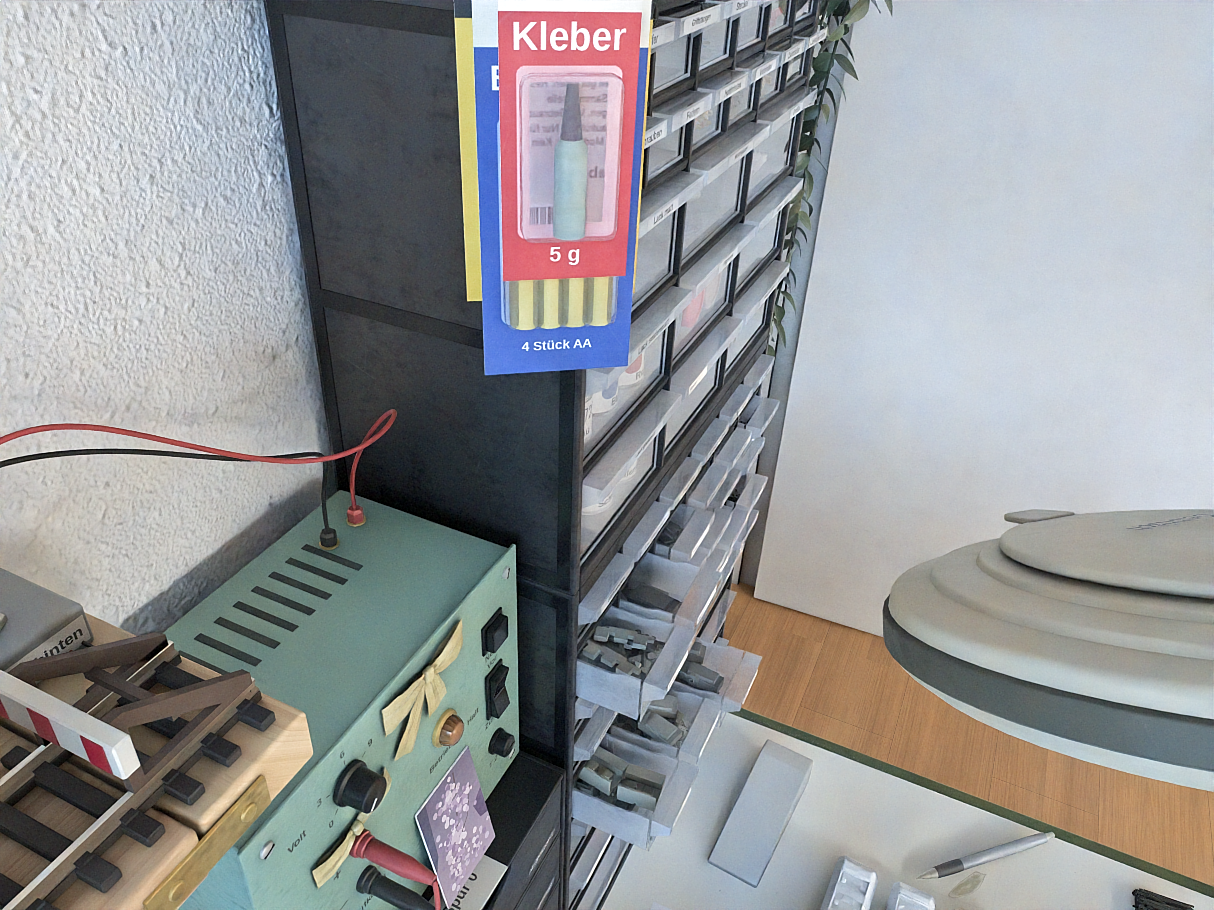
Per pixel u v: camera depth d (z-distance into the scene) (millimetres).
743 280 664
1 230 334
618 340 396
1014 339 1647
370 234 438
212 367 444
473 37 317
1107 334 1581
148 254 394
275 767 293
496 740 525
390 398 487
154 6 365
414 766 444
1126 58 1376
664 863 824
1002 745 1869
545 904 612
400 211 423
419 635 428
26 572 382
